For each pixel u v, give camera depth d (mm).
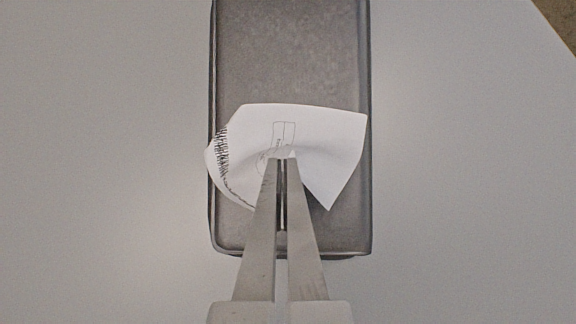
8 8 330
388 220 305
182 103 318
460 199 303
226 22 292
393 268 303
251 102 288
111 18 325
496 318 297
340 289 304
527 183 300
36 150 323
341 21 288
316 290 128
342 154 258
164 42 322
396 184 306
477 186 302
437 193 304
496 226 300
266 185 185
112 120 321
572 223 297
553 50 304
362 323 302
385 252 304
